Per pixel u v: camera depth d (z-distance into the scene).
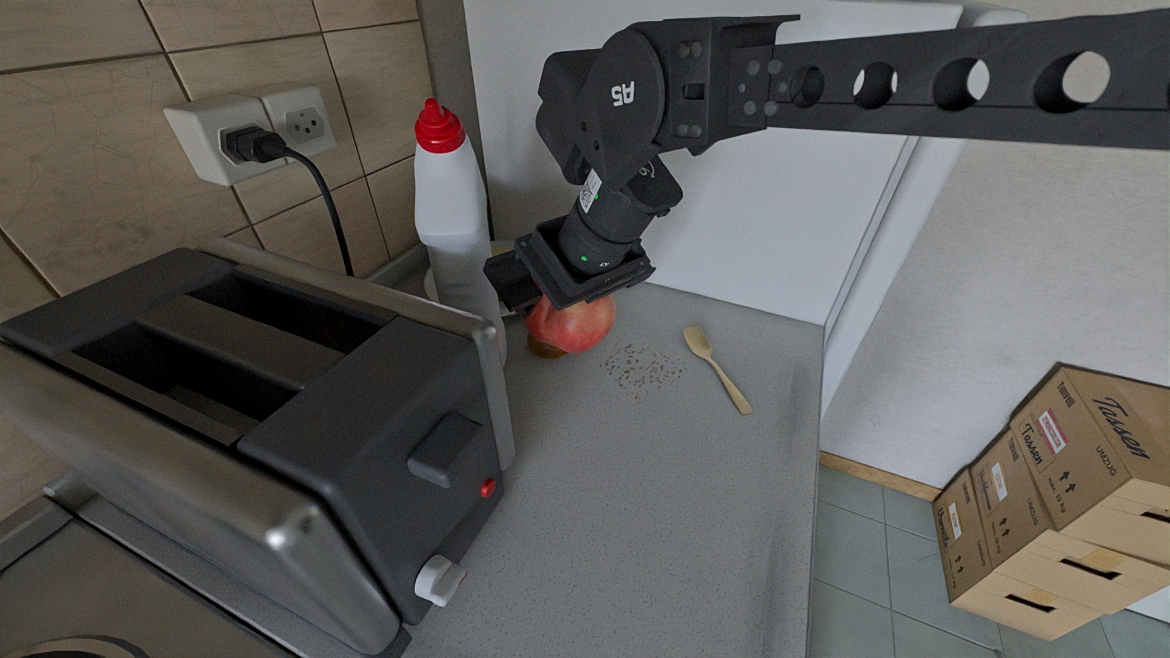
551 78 0.304
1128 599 0.948
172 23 0.366
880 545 1.300
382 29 0.541
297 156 0.383
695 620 0.336
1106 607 0.983
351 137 0.541
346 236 0.572
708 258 0.626
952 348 1.122
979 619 1.159
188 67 0.383
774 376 0.537
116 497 0.310
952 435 1.263
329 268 0.562
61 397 0.238
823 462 1.492
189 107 0.373
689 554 0.373
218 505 0.198
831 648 1.100
